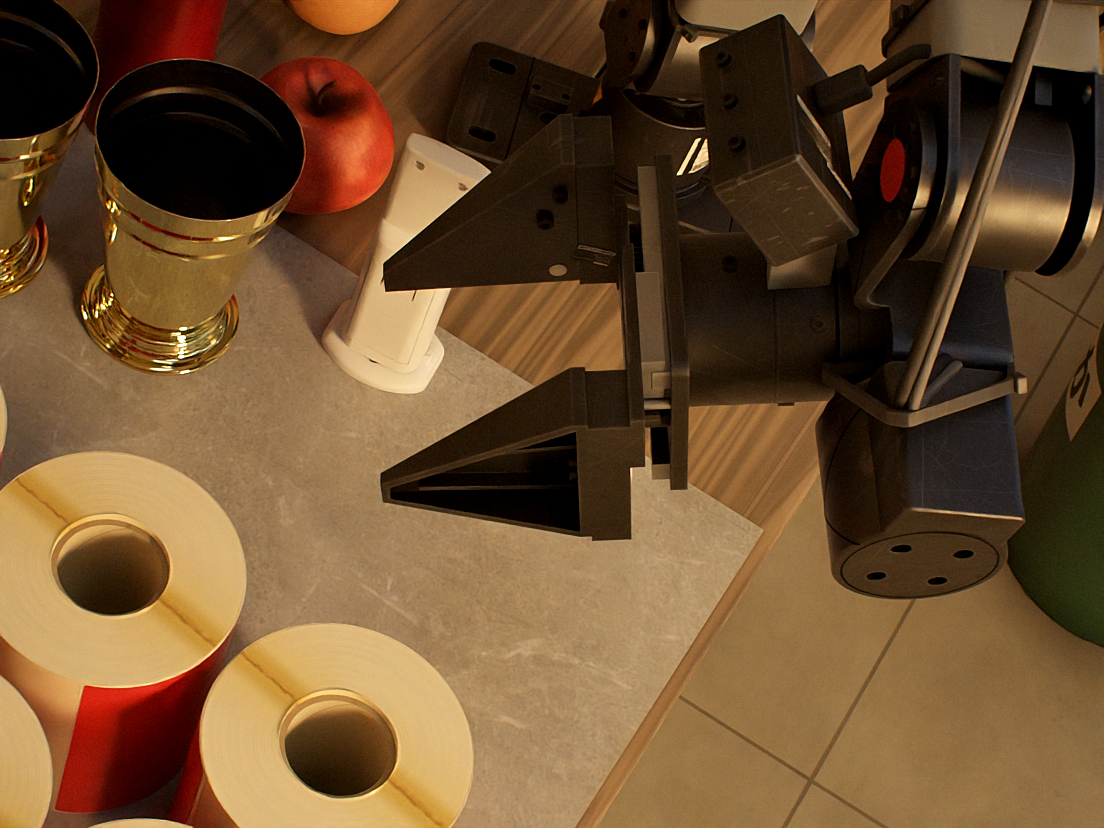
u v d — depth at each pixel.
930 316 0.818
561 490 0.916
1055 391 2.341
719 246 0.908
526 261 0.969
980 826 2.056
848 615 2.140
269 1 1.263
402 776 0.921
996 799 2.074
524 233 0.957
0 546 0.932
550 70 1.271
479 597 1.098
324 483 1.110
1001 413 0.866
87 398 1.103
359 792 0.970
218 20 1.132
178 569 0.946
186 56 1.136
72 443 1.089
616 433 0.859
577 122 0.942
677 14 1.117
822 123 0.847
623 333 0.943
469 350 1.171
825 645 2.117
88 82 1.066
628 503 0.892
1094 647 2.187
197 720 0.983
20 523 0.940
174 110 1.085
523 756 1.059
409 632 1.079
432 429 1.141
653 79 1.145
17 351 1.108
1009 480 0.854
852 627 2.134
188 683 0.936
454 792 0.923
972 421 0.861
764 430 1.191
